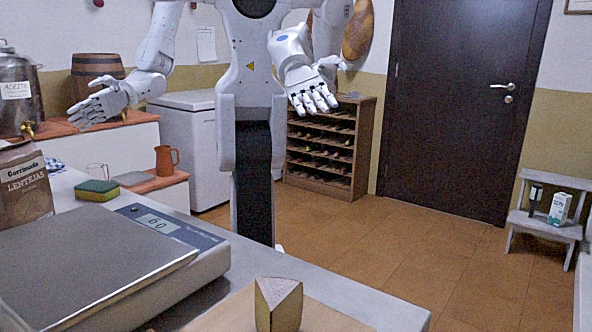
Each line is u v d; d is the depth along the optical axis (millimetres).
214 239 681
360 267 2349
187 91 3212
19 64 1952
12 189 764
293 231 2759
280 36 885
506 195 2836
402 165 3254
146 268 551
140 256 580
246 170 1165
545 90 2560
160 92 1203
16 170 771
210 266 646
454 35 2792
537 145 2661
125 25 2825
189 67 3370
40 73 2438
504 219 2884
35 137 2071
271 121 1147
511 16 2569
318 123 3429
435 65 2915
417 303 2042
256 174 1176
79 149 2291
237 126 1148
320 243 2610
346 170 3206
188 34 3293
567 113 2522
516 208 2627
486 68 2726
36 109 2069
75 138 2259
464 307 2023
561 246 2680
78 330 474
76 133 2258
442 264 2412
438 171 3094
